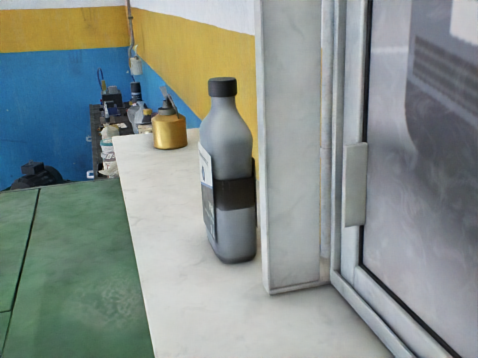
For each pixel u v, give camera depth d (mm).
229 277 675
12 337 665
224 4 1096
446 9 400
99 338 653
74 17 3648
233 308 610
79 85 3787
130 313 700
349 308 601
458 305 431
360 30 510
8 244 915
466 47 384
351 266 595
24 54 3636
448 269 437
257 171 1015
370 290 558
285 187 591
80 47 3714
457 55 394
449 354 447
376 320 538
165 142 1235
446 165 422
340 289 616
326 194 660
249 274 680
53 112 3796
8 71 3642
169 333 571
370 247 564
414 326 485
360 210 560
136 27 3102
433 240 452
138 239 792
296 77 556
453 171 415
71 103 3809
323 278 644
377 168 528
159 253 746
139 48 3096
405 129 471
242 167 677
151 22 2361
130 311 704
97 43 3735
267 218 588
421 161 454
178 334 569
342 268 620
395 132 487
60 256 863
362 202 558
